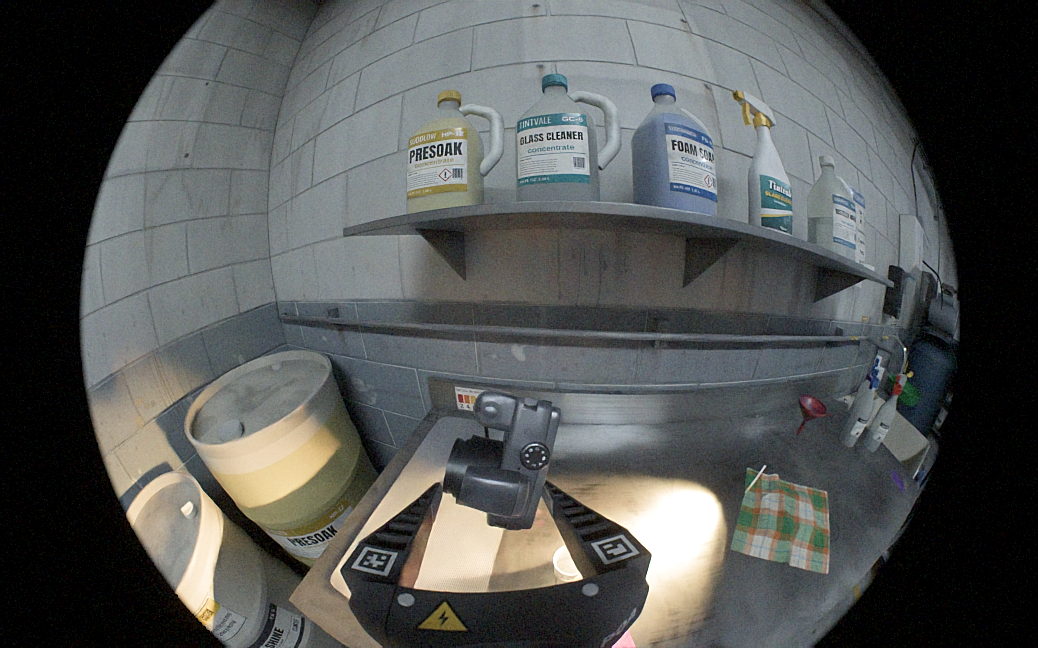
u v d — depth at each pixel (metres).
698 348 0.512
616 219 0.276
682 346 0.519
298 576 0.290
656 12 0.232
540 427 0.165
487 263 0.545
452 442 0.537
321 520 0.384
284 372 0.592
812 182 0.285
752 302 0.447
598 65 0.350
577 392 0.582
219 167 0.316
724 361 0.506
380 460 0.896
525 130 0.262
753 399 0.492
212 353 0.419
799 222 0.343
